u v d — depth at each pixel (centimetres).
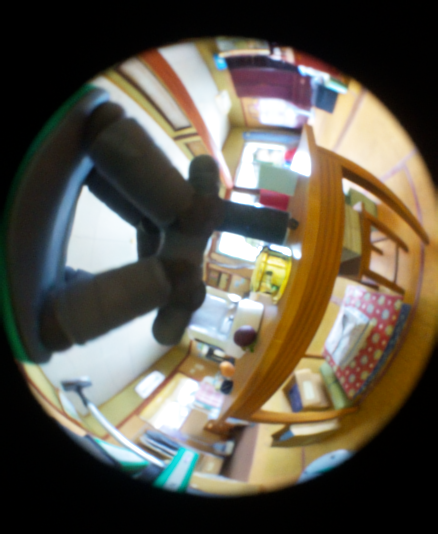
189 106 69.7
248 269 286.8
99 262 109.3
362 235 23.8
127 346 167.5
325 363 52.6
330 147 83.3
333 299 81.8
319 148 15.9
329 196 16.8
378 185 11.3
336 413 13.8
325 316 86.0
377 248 35.4
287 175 24.3
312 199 15.2
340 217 16.5
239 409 22.8
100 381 92.1
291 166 172.9
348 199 51.1
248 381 18.8
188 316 5.6
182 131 118.0
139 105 49.6
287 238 28.5
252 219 29.6
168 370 251.9
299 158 21.8
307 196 16.0
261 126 242.6
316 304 18.5
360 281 39.4
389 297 19.9
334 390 29.9
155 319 5.1
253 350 27.1
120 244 135.1
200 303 6.0
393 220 23.2
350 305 44.7
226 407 22.4
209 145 147.1
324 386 44.0
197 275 5.4
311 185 15.0
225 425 96.8
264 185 28.7
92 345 96.7
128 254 152.5
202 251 5.4
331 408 24.8
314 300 18.7
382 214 32.0
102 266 114.6
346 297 50.7
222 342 43.6
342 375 27.8
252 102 153.4
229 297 34.5
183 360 304.5
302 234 17.0
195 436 84.5
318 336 84.5
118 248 133.5
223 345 43.4
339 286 77.8
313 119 104.0
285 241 29.3
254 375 18.4
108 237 114.5
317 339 83.9
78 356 68.6
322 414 16.6
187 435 91.7
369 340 23.0
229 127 269.7
